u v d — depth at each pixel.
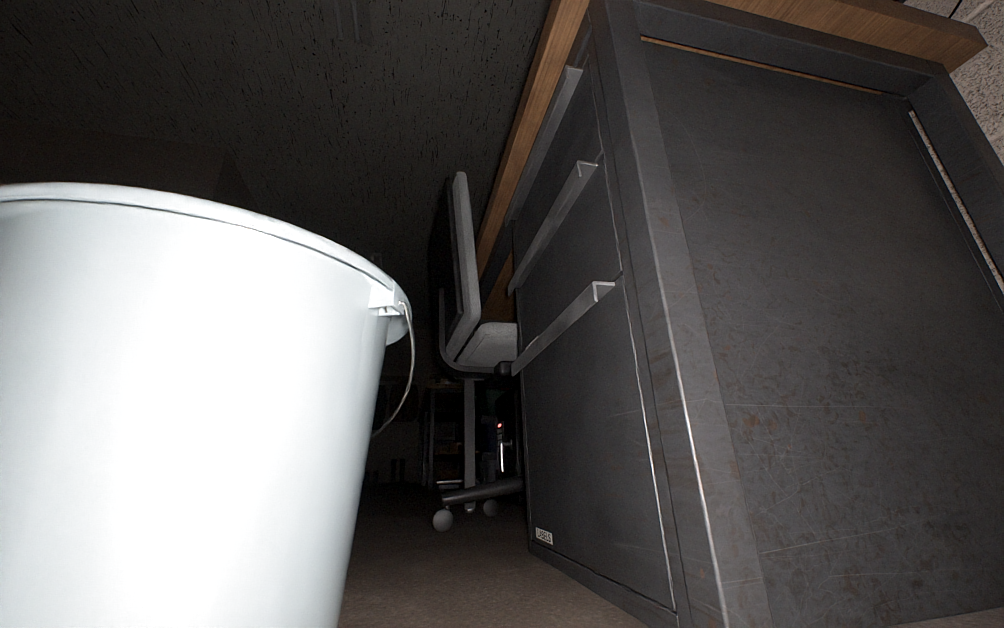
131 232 0.207
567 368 0.538
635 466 0.369
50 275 0.196
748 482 0.336
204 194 2.975
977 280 0.508
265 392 0.220
